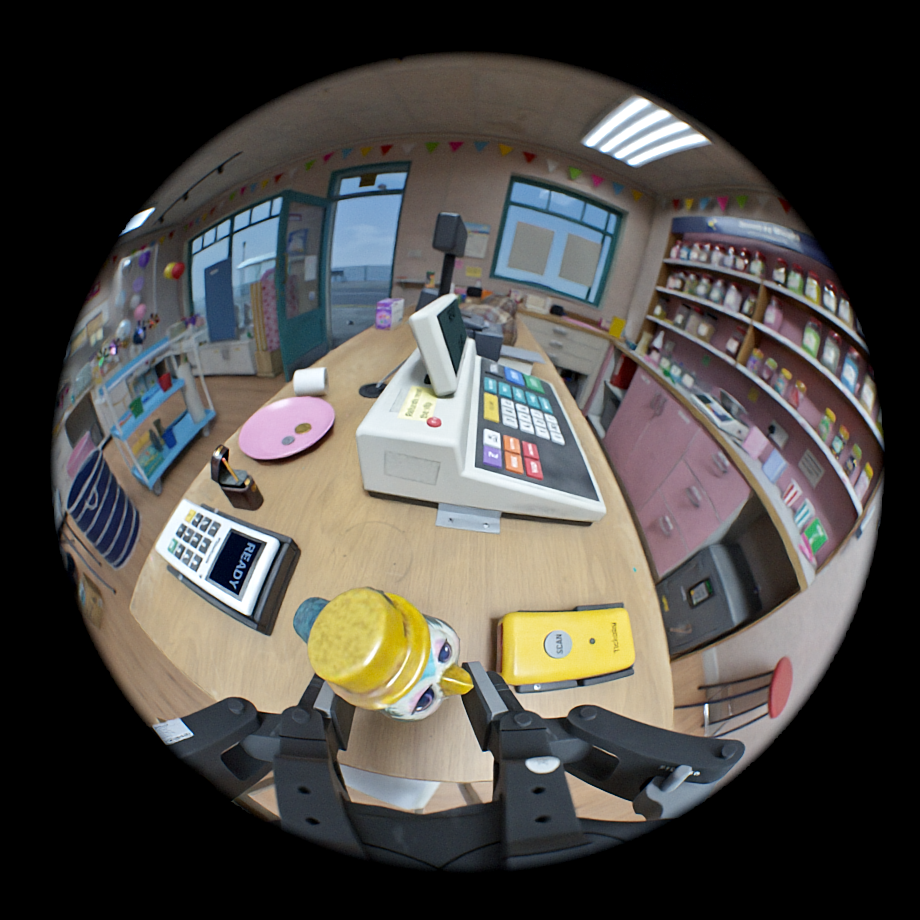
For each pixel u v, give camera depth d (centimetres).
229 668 10.3
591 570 25.3
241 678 10.2
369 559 22.8
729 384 101.9
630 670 14.8
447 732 12.1
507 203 169.2
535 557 25.9
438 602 20.9
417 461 23.5
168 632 8.5
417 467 24.0
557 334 199.4
